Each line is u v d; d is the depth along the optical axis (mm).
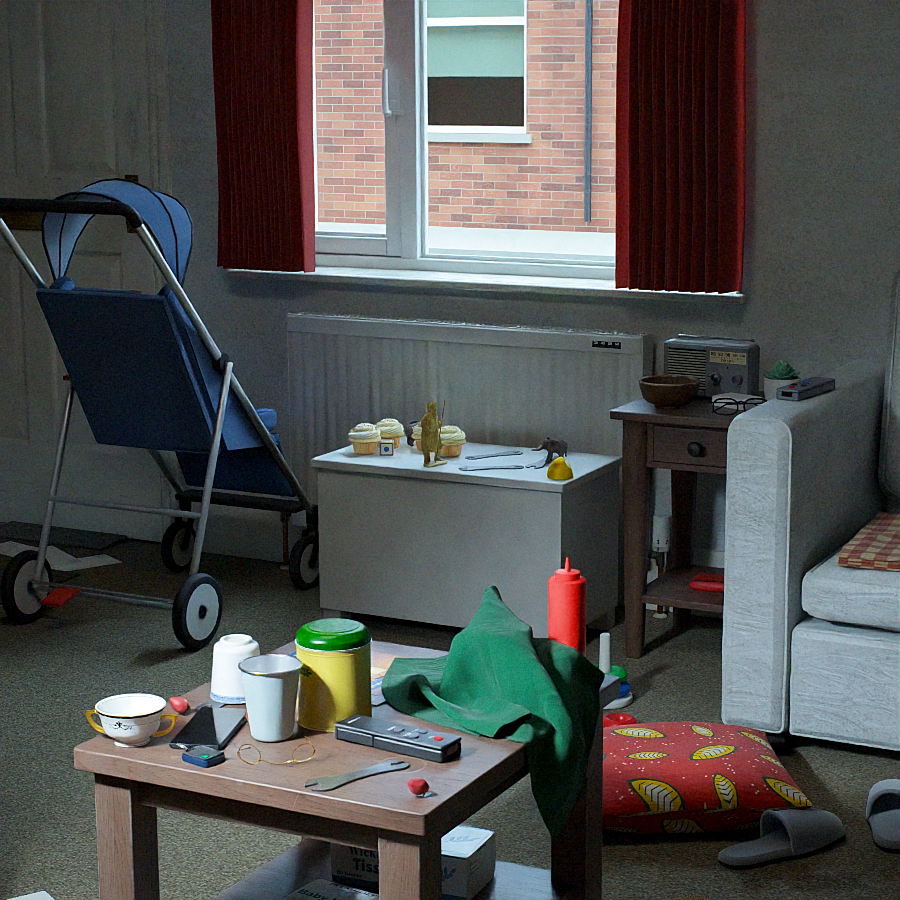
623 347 4810
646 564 4563
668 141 4656
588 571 4665
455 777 2562
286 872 3041
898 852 3456
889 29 4487
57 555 5559
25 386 5821
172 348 4647
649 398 4471
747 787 3508
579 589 2900
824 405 3990
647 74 4660
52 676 4478
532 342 4919
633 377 4816
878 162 4550
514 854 3463
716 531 4889
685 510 4784
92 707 4262
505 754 2646
